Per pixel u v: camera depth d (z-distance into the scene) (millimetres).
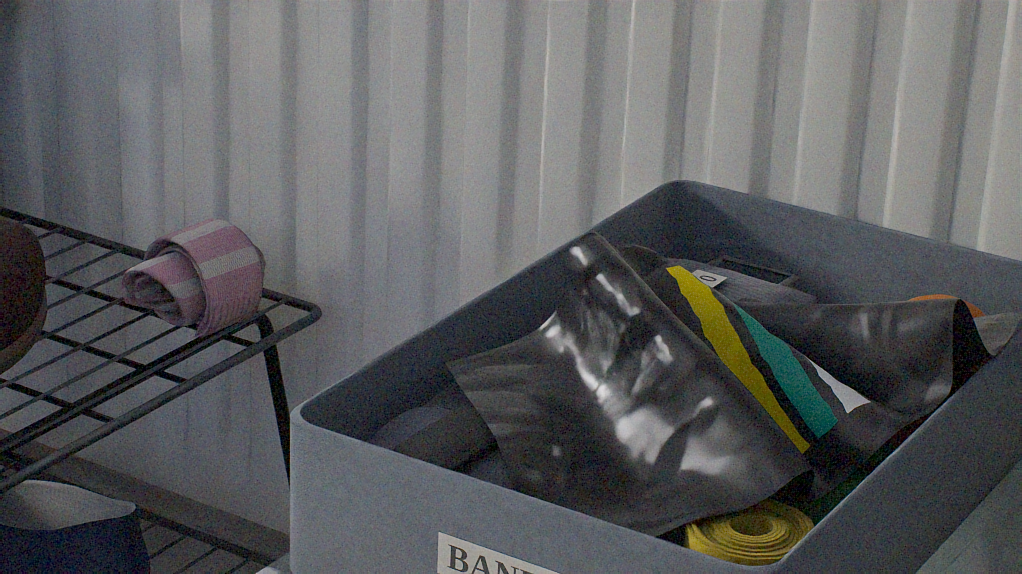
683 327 943
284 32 1327
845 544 879
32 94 1456
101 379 1505
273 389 1373
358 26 1298
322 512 921
